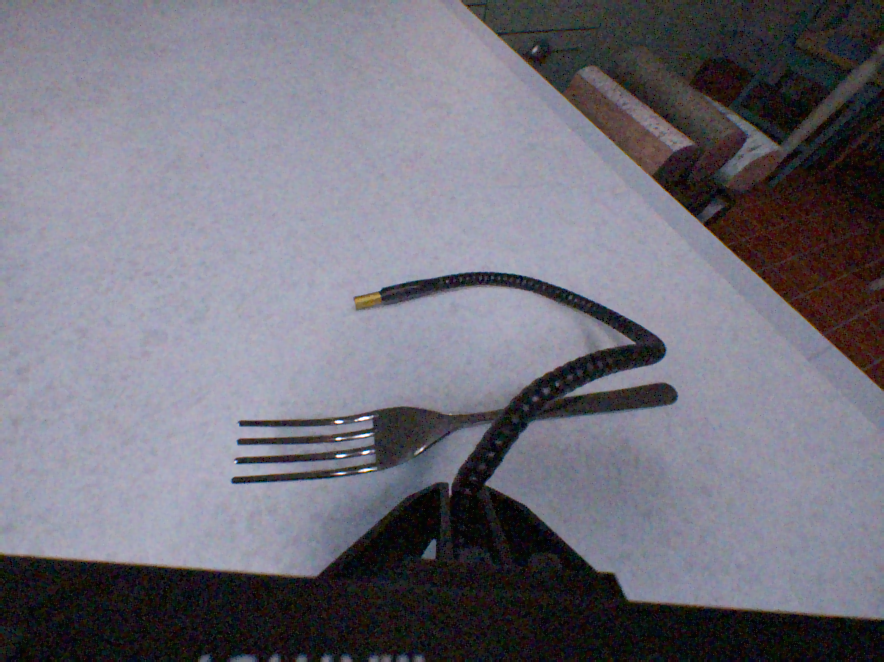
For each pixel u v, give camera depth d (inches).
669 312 7.63
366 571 2.81
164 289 6.52
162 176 8.02
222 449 5.24
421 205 8.50
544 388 3.40
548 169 9.86
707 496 5.69
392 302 6.77
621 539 5.23
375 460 5.41
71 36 10.62
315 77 10.99
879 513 5.87
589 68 46.52
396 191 8.66
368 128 9.90
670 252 8.64
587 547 5.12
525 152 10.16
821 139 55.72
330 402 5.79
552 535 2.93
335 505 5.03
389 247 7.69
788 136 55.51
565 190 9.45
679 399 6.55
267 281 6.87
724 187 46.56
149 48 10.77
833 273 53.44
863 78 46.80
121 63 10.18
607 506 5.44
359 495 5.13
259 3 13.27
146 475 4.96
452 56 12.81
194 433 5.31
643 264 8.31
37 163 7.79
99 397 5.43
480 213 8.59
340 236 7.69
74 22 11.05
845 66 50.55
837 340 46.47
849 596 5.18
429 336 6.65
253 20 12.50
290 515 4.91
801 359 7.37
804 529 5.60
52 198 7.33
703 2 51.88
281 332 6.34
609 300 7.62
